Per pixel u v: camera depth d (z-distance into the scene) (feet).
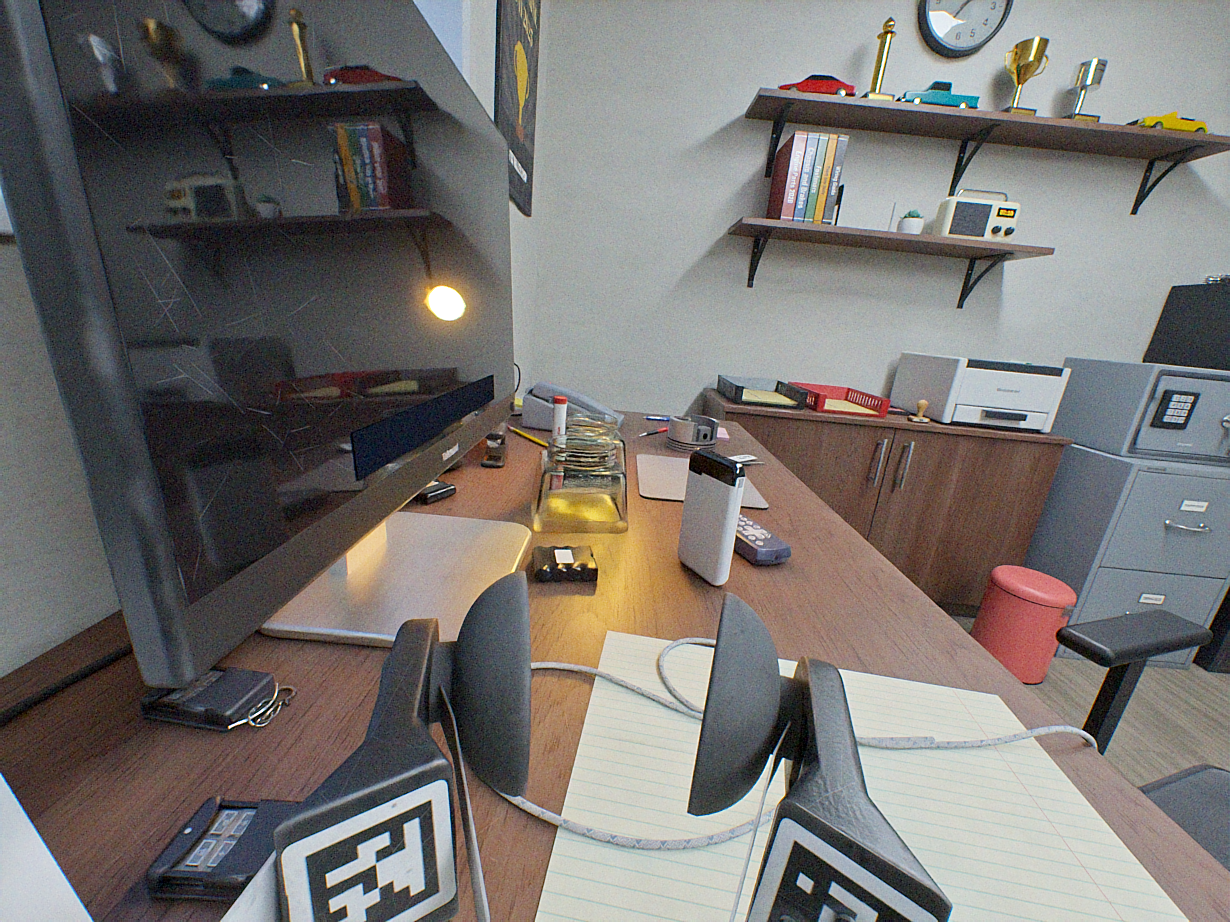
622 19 5.740
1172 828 0.903
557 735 0.971
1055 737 1.094
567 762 0.914
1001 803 0.914
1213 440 5.183
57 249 0.430
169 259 0.519
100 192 0.449
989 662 1.338
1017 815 0.893
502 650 0.266
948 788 0.935
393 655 0.271
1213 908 0.773
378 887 0.199
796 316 6.615
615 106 5.983
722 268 6.467
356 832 0.192
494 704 0.257
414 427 1.140
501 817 0.804
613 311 6.642
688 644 1.281
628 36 5.784
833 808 0.207
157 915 0.638
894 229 6.299
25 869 0.551
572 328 6.714
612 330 6.711
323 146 0.774
